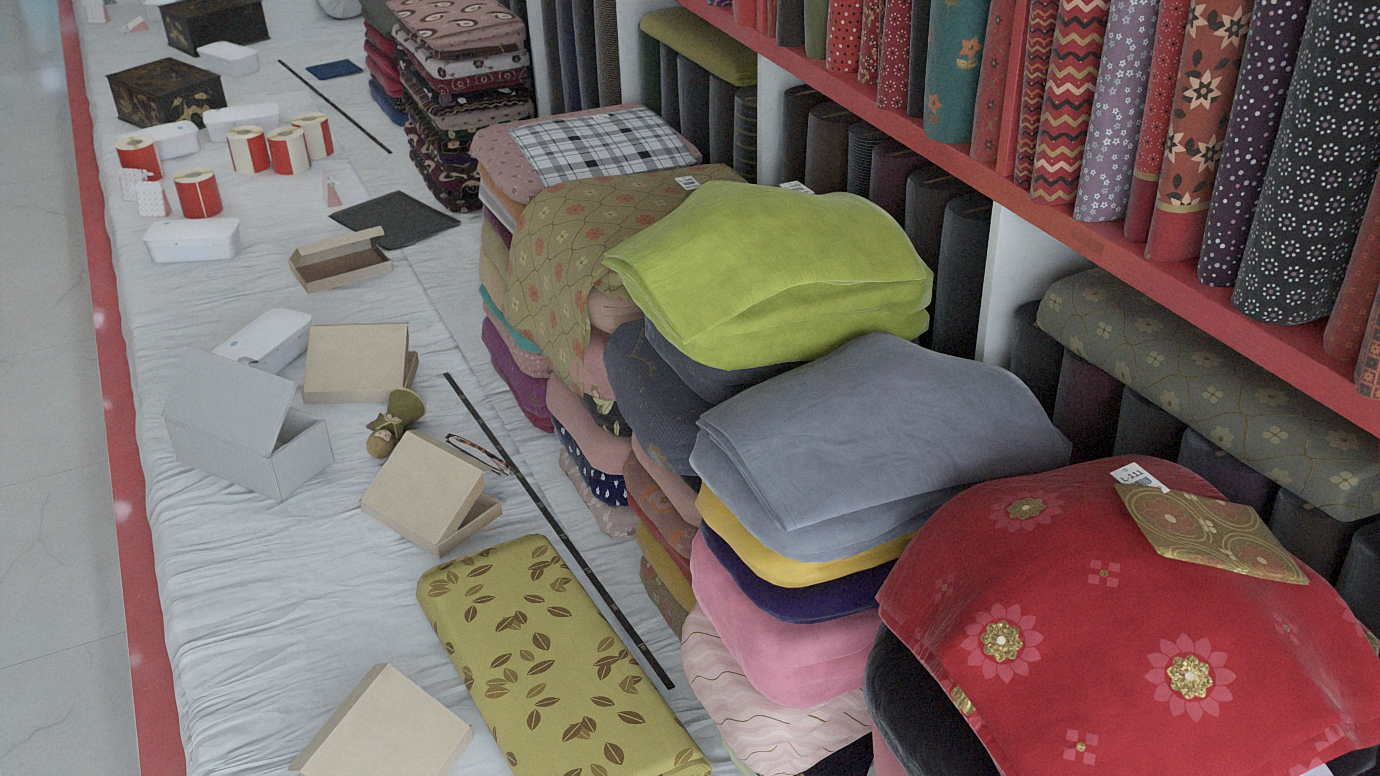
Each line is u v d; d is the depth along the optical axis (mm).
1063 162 1369
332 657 1908
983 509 1215
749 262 1526
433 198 3307
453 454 2156
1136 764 1020
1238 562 1115
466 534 2126
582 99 2932
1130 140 1308
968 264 1625
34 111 4771
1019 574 1124
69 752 2155
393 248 3050
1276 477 1236
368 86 4047
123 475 2431
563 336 1936
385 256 2975
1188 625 1060
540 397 2326
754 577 1430
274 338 2578
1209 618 1061
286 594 2032
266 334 2581
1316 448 1201
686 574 1803
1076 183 1386
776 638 1404
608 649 1813
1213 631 1055
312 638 1949
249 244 3103
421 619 1971
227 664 1902
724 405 1478
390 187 3379
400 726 1696
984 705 1084
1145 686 1041
